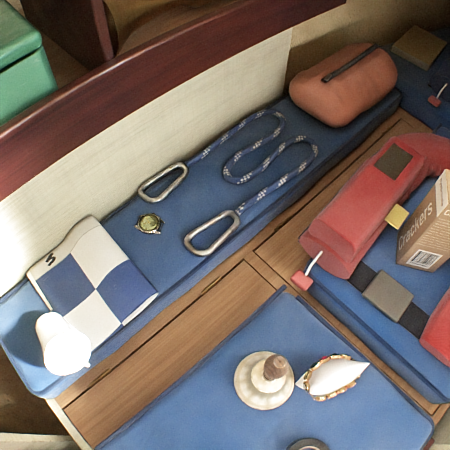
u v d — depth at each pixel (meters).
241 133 0.726
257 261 0.670
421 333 0.522
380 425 0.463
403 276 0.577
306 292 0.641
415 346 0.520
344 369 0.432
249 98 0.720
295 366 0.509
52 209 0.536
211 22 0.377
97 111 0.355
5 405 0.731
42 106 0.305
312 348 0.524
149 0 0.376
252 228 0.644
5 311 0.541
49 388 0.488
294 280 0.559
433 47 0.882
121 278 0.543
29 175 0.343
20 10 0.483
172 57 0.376
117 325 0.523
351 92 0.681
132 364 0.576
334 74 0.678
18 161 0.321
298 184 0.672
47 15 0.382
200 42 0.388
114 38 0.401
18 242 0.523
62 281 0.564
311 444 0.434
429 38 0.905
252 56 0.633
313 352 0.520
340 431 0.459
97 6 0.286
